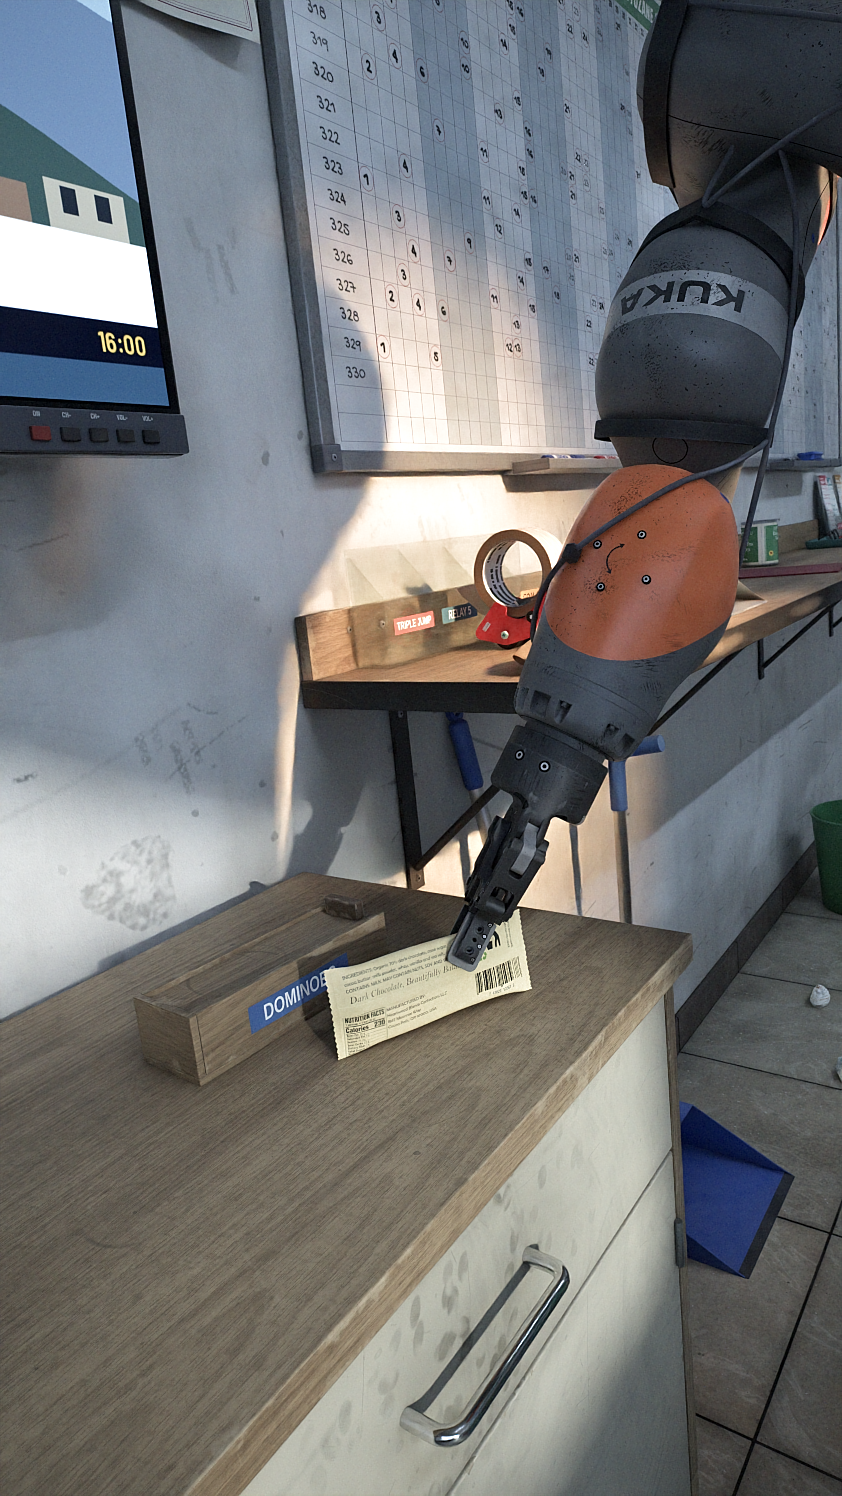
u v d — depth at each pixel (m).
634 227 1.675
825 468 2.910
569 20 1.455
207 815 0.944
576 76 1.479
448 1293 0.531
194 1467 0.370
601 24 1.542
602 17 1.544
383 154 1.103
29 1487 0.369
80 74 0.652
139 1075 0.658
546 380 1.438
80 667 0.821
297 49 0.984
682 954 0.772
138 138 0.693
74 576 0.813
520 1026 0.671
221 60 0.923
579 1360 0.675
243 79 0.947
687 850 2.053
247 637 0.979
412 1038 0.670
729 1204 1.571
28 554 0.778
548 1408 0.638
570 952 0.777
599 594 0.650
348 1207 0.506
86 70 0.655
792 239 0.717
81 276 0.658
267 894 0.980
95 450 0.669
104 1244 0.497
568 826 1.588
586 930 0.816
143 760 0.879
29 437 0.628
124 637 0.857
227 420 0.947
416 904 0.912
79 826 0.826
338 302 1.050
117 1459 0.377
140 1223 0.510
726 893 2.281
